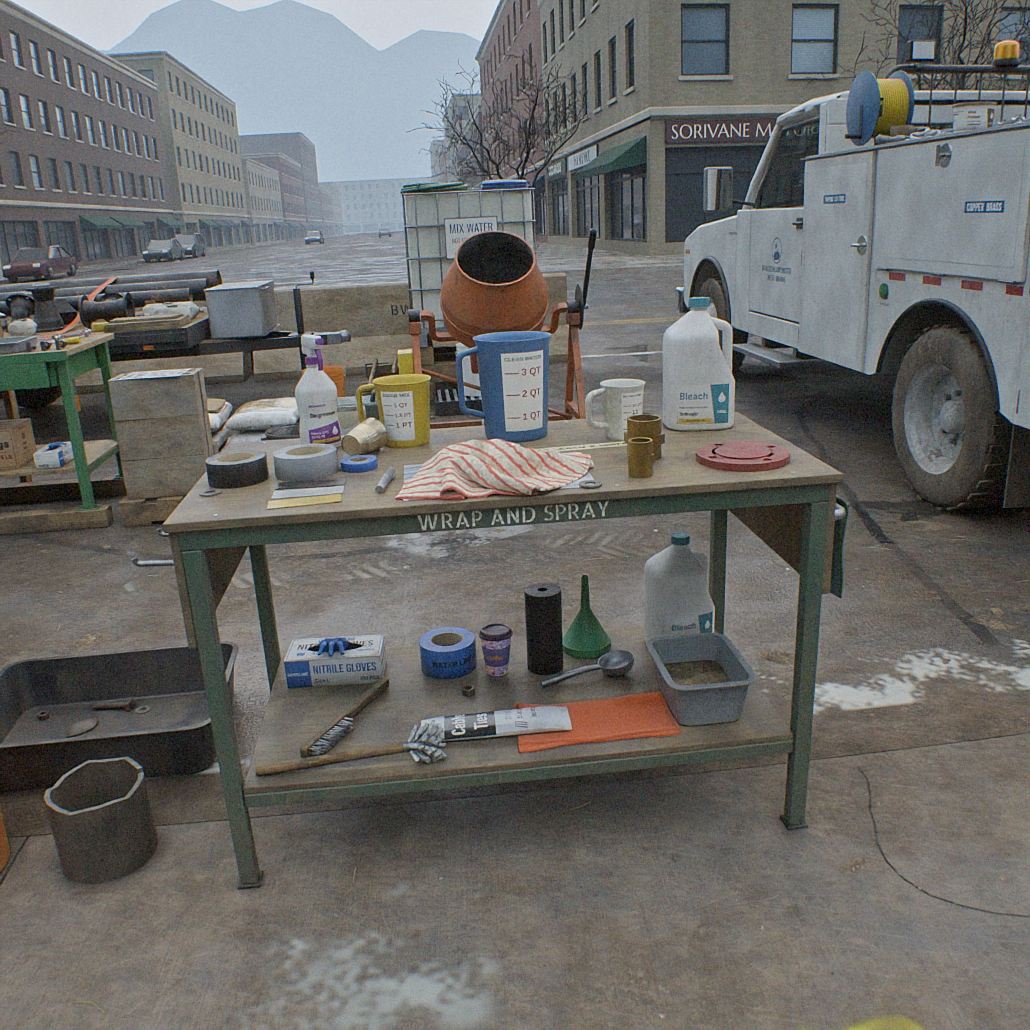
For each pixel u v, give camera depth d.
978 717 2.375
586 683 2.178
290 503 1.697
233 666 2.643
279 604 3.334
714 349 2.052
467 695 2.141
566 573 3.503
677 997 1.563
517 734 1.956
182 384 4.194
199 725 2.237
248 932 1.757
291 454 1.919
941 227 3.700
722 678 2.066
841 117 5.013
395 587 3.444
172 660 2.677
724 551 2.404
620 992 1.581
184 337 6.013
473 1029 1.519
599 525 4.028
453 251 6.712
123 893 1.873
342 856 1.969
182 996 1.605
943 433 4.099
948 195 3.627
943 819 1.984
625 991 1.582
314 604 3.321
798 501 1.754
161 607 3.353
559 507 1.705
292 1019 1.551
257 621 3.196
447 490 1.692
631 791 2.152
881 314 4.309
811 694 1.888
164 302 6.908
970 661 2.671
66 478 5.274
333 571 3.633
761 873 1.856
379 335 8.573
